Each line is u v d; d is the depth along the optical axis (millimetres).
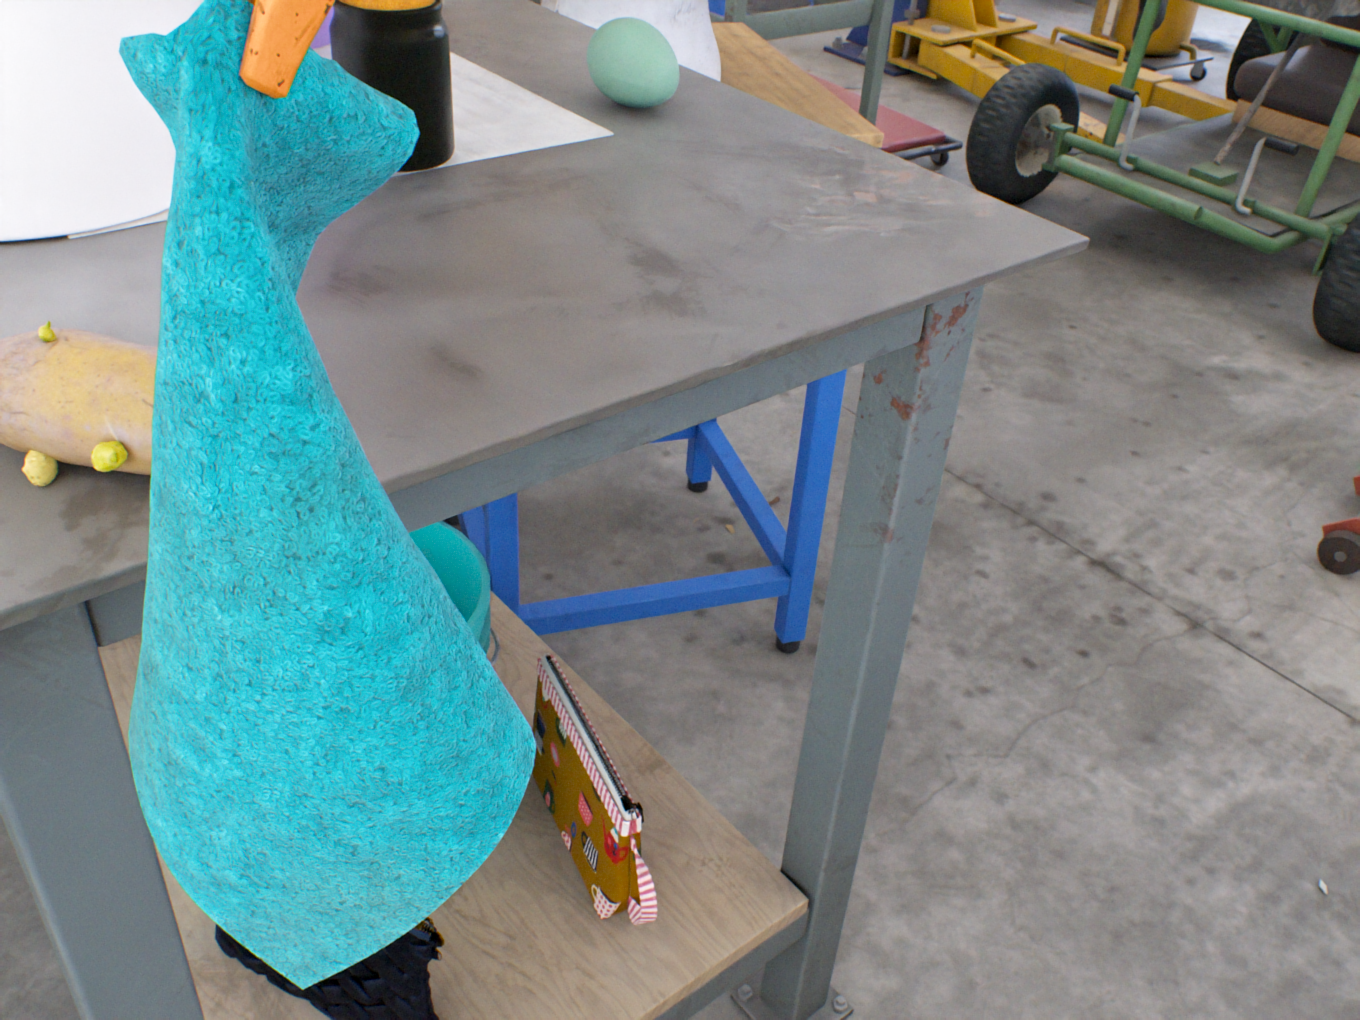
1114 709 1642
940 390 810
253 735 320
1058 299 2696
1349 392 2438
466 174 769
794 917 1094
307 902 353
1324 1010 1291
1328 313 2473
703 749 1529
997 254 728
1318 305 2489
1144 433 2247
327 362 567
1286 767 1578
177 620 313
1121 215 3142
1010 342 2508
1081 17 4898
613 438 635
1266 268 2927
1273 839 1477
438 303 623
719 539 1887
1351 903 1408
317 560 296
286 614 301
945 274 699
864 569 893
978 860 1419
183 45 261
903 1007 1258
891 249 722
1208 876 1424
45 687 485
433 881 350
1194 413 2322
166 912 587
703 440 1885
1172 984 1303
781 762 1521
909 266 704
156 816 357
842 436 2161
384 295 626
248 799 333
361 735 319
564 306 631
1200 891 1406
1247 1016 1278
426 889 351
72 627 480
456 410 541
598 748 1045
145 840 557
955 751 1558
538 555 1822
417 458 508
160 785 347
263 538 293
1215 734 1618
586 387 565
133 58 270
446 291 635
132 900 569
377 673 313
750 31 1564
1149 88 3744
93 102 623
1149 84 3740
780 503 1978
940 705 1624
